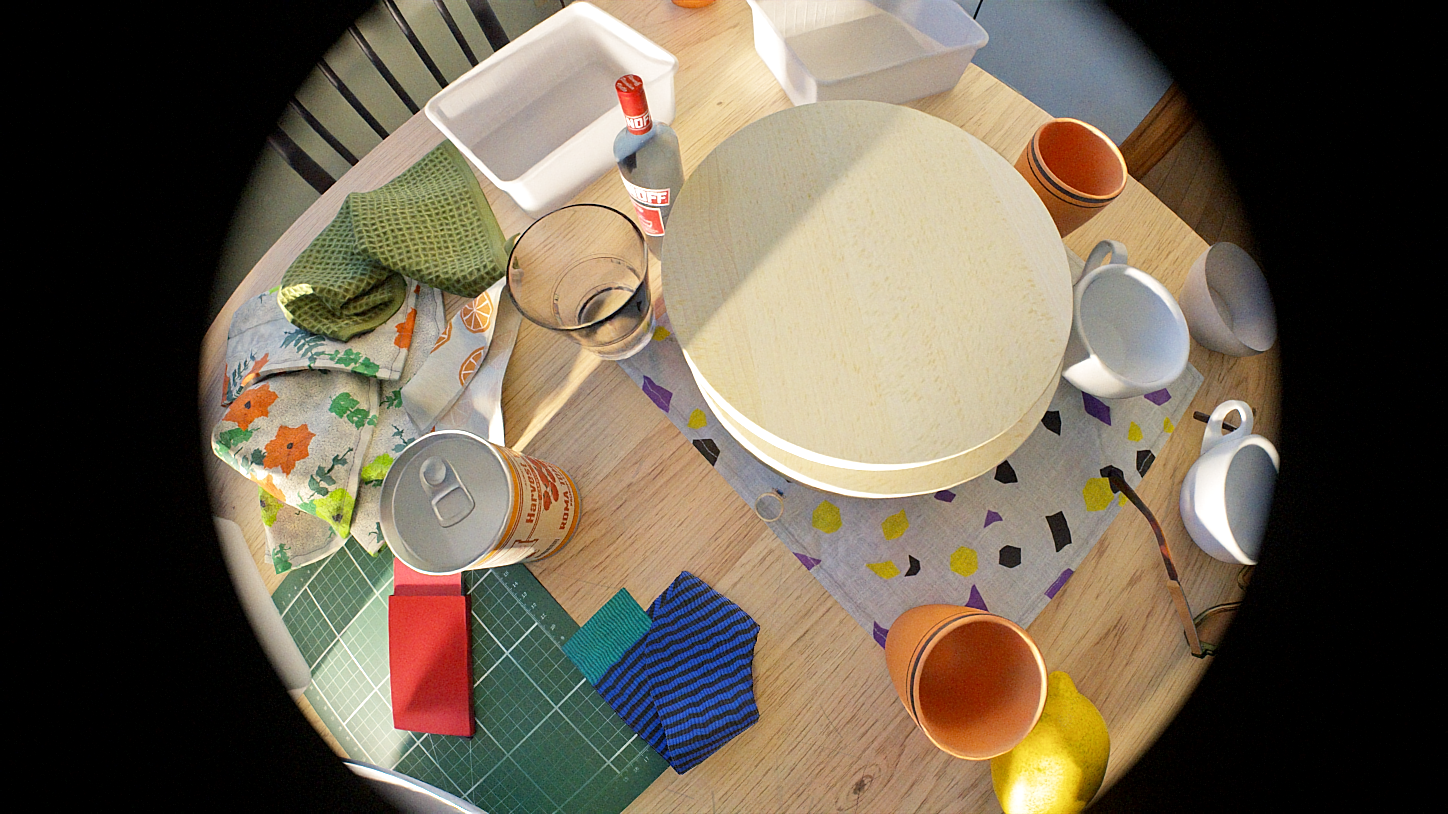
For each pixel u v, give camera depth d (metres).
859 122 0.298
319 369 0.330
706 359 0.258
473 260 0.364
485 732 0.287
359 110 0.599
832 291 0.267
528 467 0.259
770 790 0.279
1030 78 0.802
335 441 0.303
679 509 0.326
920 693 0.279
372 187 0.404
